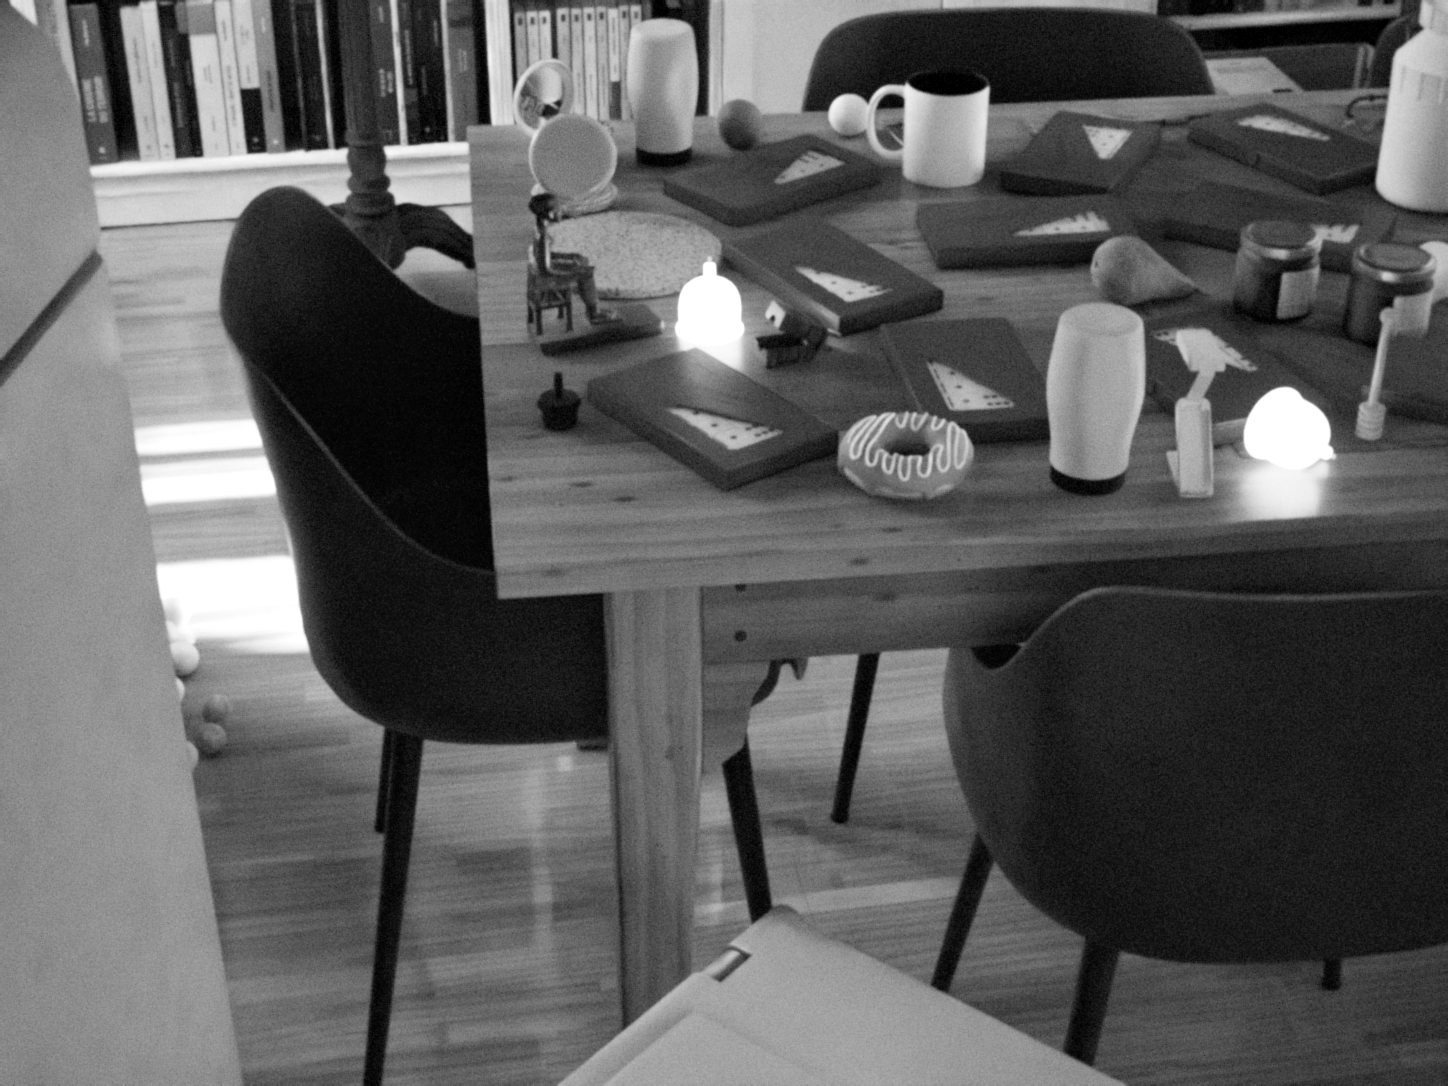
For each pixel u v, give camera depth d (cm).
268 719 283.1
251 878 256.6
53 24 394.9
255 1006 238.7
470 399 240.1
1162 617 159.7
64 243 108.1
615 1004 239.0
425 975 242.8
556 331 198.6
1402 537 175.8
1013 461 181.4
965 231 215.8
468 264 391.9
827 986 173.1
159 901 124.5
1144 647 162.2
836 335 198.0
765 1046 167.5
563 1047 233.5
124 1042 120.0
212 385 361.5
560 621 198.5
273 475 199.7
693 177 227.4
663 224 219.4
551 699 202.3
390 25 406.4
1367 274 196.0
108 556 115.2
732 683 181.0
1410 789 170.4
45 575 107.3
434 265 401.6
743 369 195.3
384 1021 224.0
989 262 213.5
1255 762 167.4
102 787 115.5
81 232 110.1
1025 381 188.9
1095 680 166.5
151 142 408.7
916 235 220.2
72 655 110.9
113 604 116.1
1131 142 235.5
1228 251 216.7
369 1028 224.5
